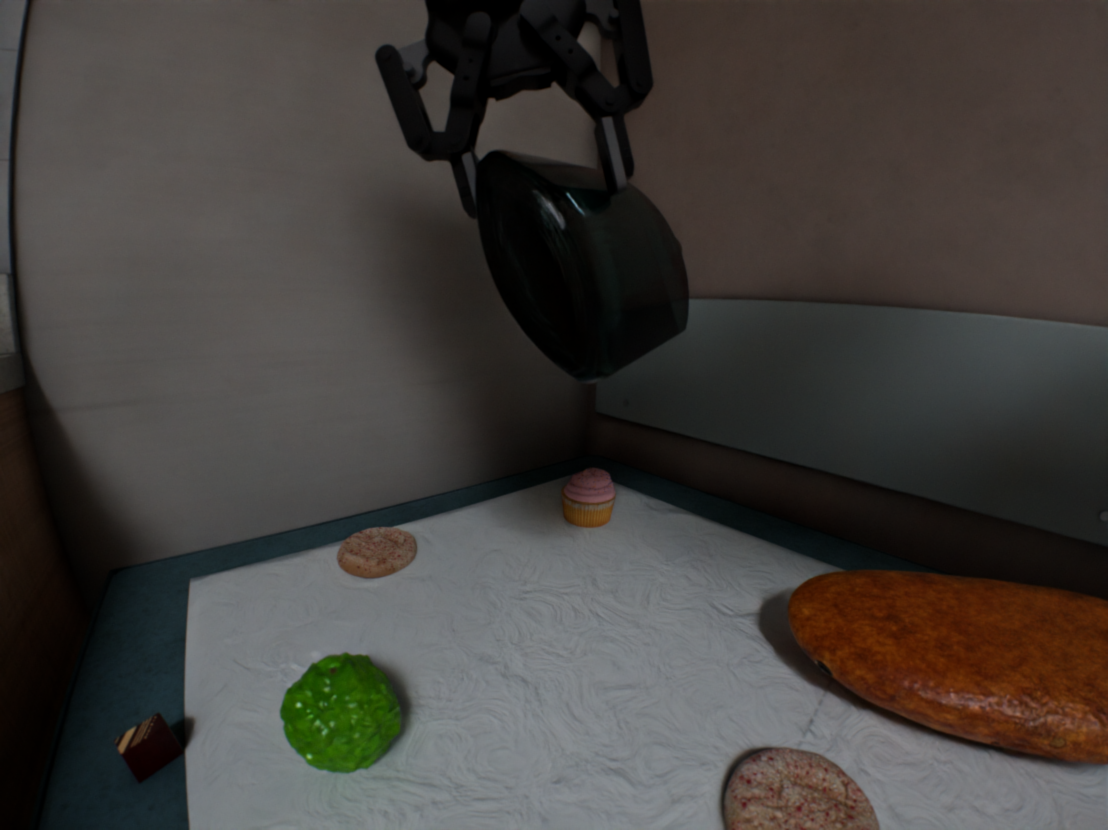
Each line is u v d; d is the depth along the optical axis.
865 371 0.396
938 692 0.155
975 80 0.268
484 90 0.178
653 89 0.550
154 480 0.328
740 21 0.430
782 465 0.492
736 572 0.350
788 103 0.414
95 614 0.218
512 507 0.474
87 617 0.280
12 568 0.186
